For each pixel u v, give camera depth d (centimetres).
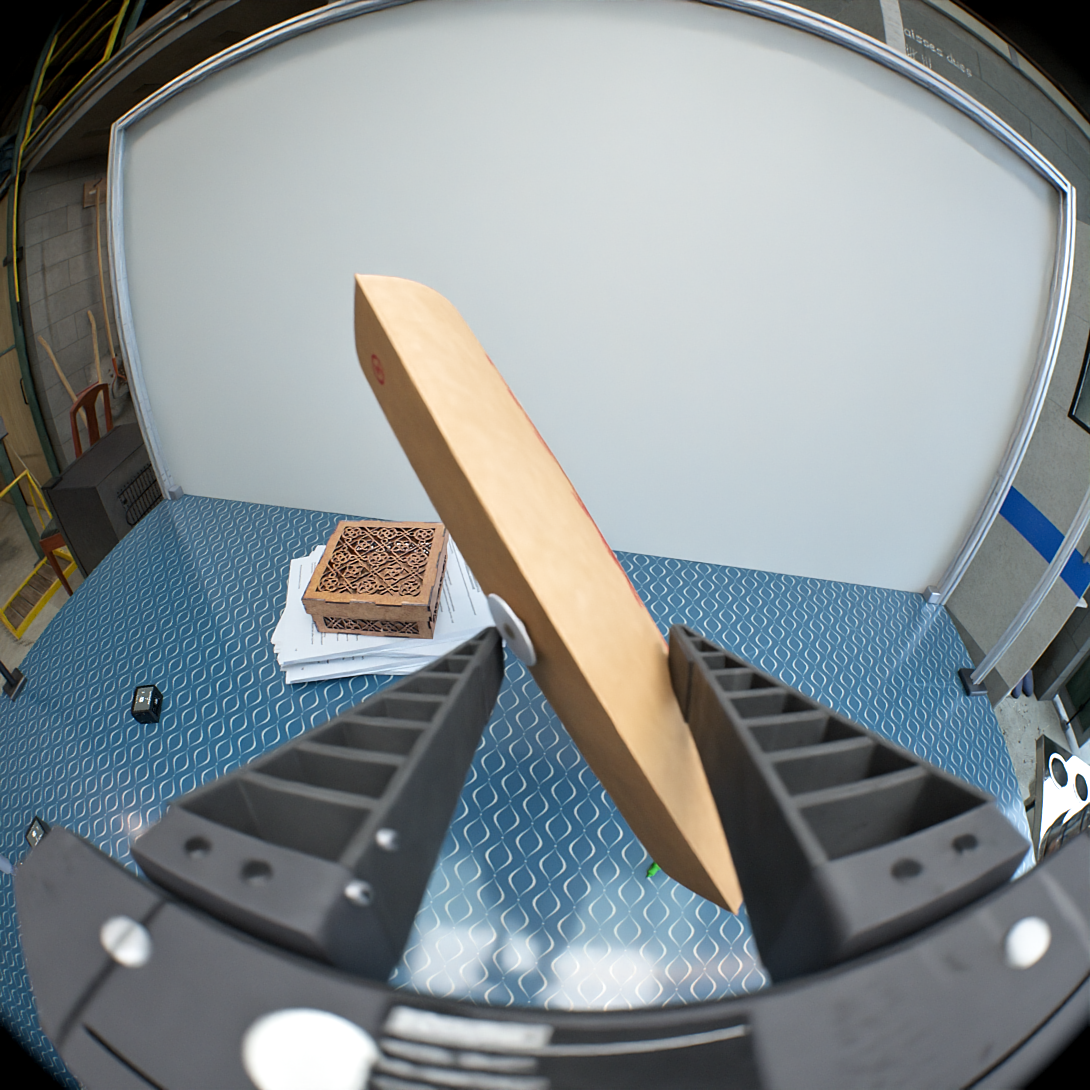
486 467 12.4
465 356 14.4
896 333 50.0
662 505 75.5
